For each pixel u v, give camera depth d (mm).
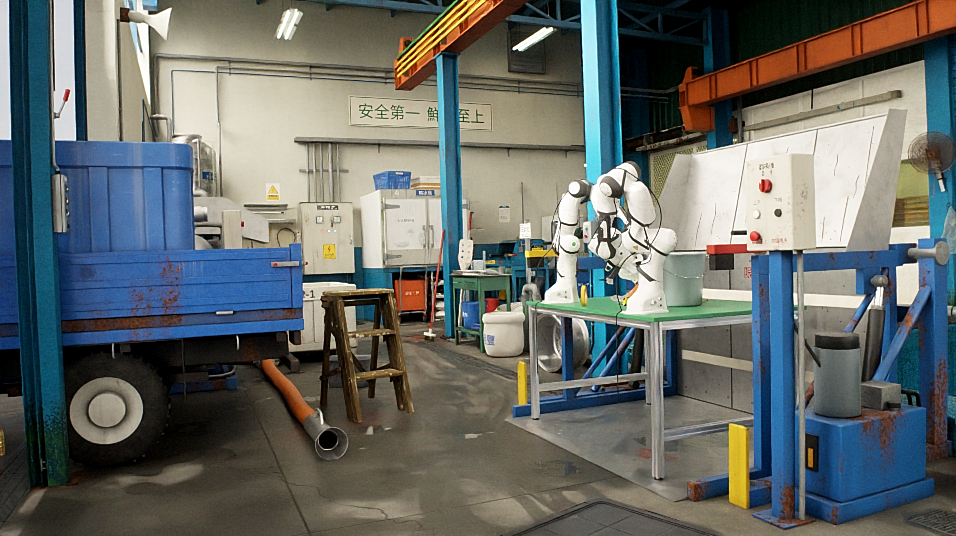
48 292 3084
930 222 8588
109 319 3363
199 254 3497
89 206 3348
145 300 3404
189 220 3582
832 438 2463
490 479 3088
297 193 10941
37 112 3056
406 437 3854
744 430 2604
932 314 3063
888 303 3153
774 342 2479
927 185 14751
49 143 3081
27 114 3065
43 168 3069
